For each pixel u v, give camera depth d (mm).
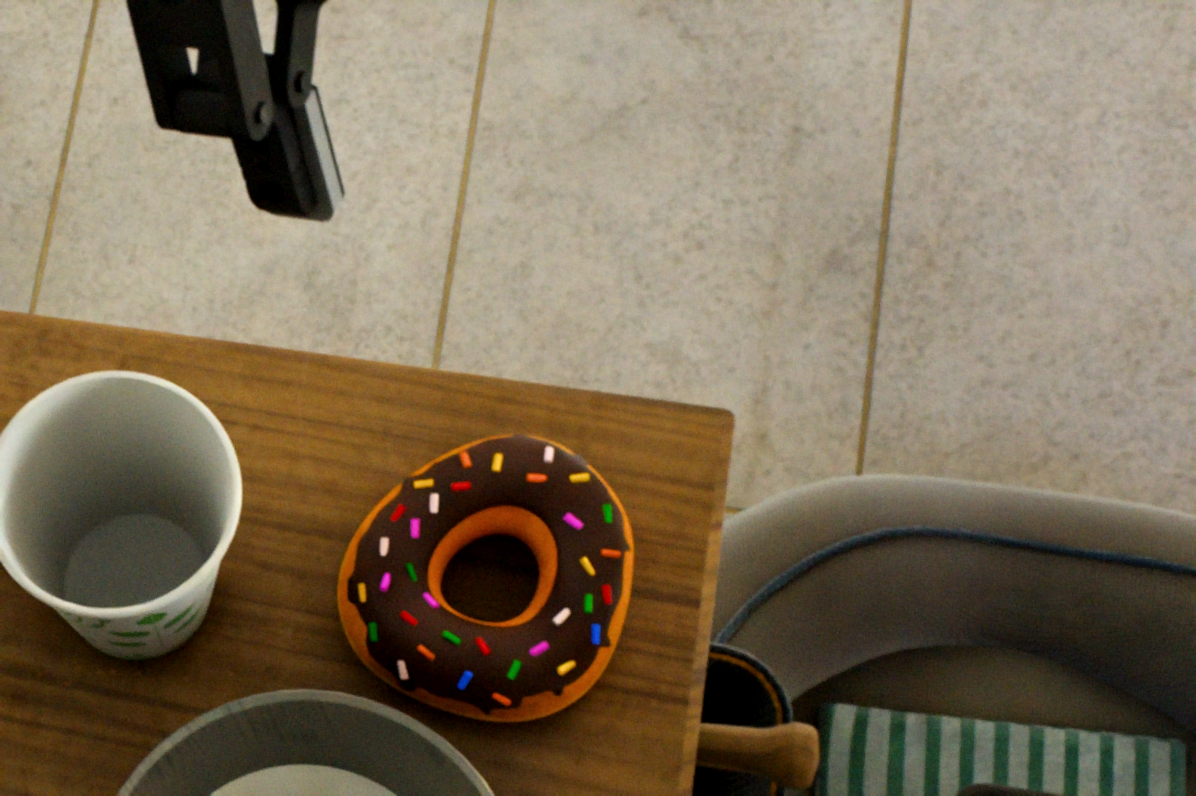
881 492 1365
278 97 449
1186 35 1586
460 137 1632
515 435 685
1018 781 1378
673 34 1634
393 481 715
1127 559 1352
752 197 1591
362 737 657
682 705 684
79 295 1634
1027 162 1574
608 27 1642
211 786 677
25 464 640
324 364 729
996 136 1582
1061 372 1528
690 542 698
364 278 1610
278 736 664
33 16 1703
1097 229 1554
